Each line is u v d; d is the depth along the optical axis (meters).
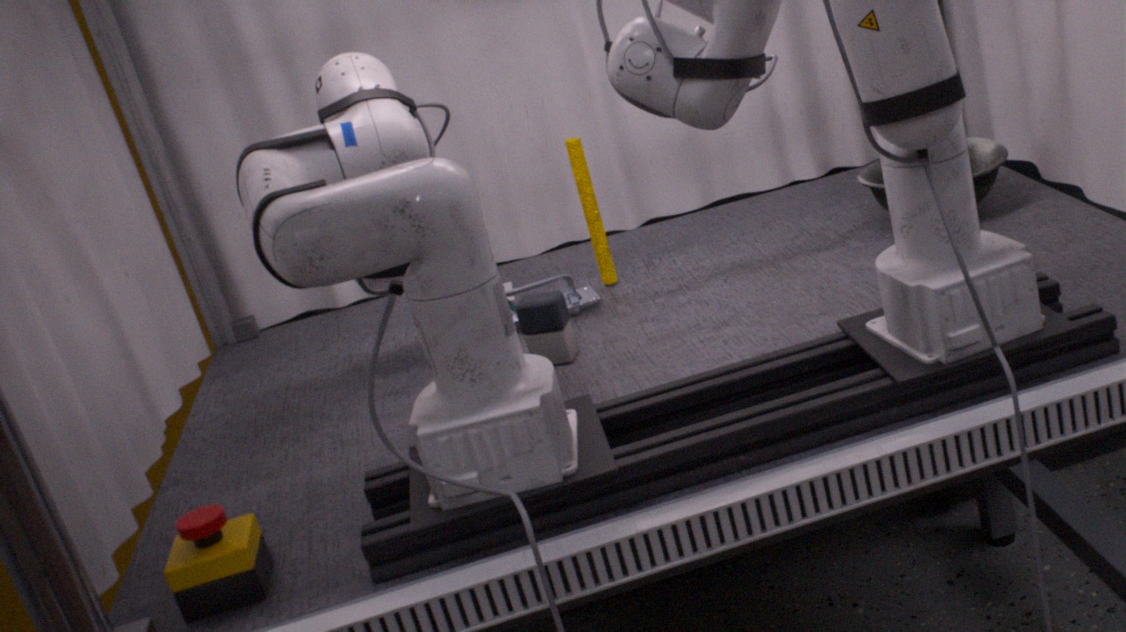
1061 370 1.195
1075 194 2.219
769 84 1.936
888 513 2.387
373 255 1.027
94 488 1.238
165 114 1.718
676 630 2.175
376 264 1.036
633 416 1.215
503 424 1.062
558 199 1.910
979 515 2.231
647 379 1.377
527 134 1.865
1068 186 2.210
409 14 1.775
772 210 1.870
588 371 1.433
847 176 1.957
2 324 1.100
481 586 1.061
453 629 1.071
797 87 1.935
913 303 1.149
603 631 2.216
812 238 1.711
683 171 1.934
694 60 1.104
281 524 1.228
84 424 1.237
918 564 2.212
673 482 1.125
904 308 1.169
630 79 1.125
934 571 2.182
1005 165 2.154
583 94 1.862
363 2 1.750
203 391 1.635
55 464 1.135
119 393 1.405
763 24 1.102
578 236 1.925
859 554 2.278
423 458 1.088
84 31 1.789
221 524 1.090
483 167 1.852
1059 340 1.183
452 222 1.044
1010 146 1.855
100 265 1.498
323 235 1.005
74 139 1.487
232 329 1.791
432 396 1.125
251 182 1.090
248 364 1.699
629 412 1.213
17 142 1.314
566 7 1.812
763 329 1.443
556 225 1.920
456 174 1.054
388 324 1.737
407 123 1.215
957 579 2.147
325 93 1.245
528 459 1.077
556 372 1.449
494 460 1.072
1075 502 1.881
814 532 2.378
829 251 1.648
